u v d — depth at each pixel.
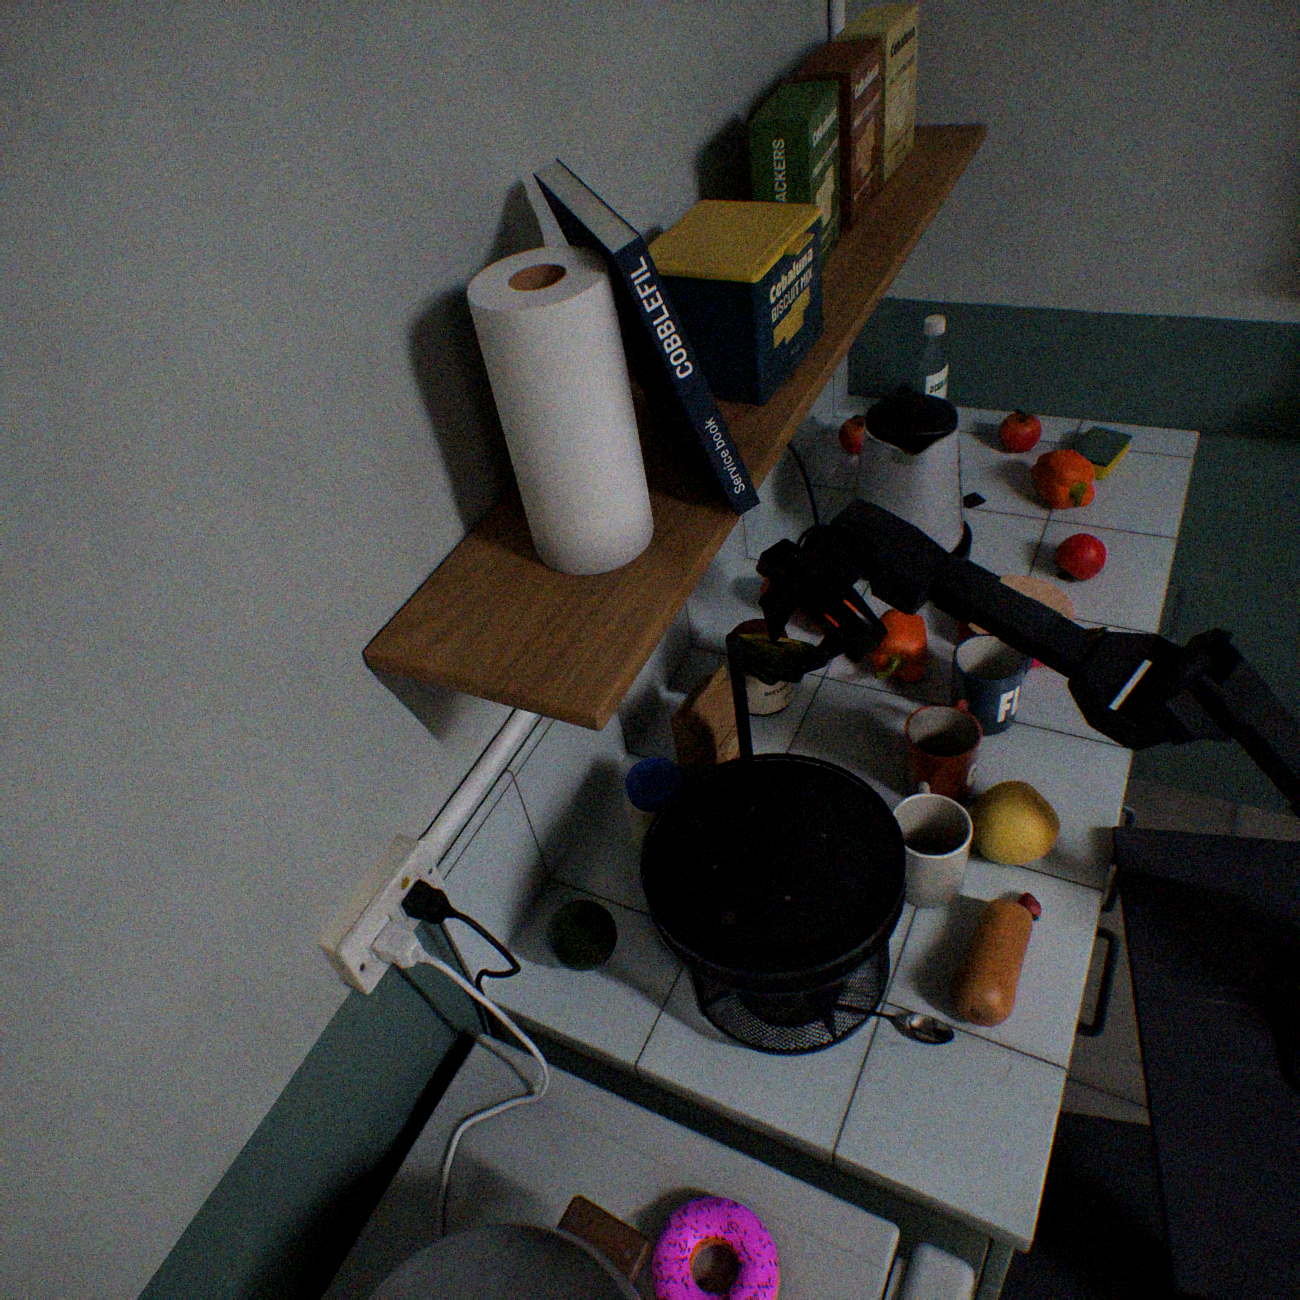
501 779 1.022
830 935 0.825
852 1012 0.978
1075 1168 1.579
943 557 0.904
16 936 0.586
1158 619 1.287
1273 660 1.758
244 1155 0.805
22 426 0.526
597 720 0.707
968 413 1.687
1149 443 1.548
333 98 0.660
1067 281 1.498
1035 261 1.500
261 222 0.631
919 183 1.274
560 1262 0.710
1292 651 1.730
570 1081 0.982
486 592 0.821
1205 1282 0.765
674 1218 0.850
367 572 0.787
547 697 0.722
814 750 1.226
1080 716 1.196
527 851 1.093
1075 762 1.151
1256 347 1.439
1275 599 1.681
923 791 1.055
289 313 0.665
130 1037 0.677
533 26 0.824
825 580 1.005
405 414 0.787
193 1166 0.756
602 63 0.923
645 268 0.678
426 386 0.802
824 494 1.592
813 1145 0.906
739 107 1.192
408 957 0.837
